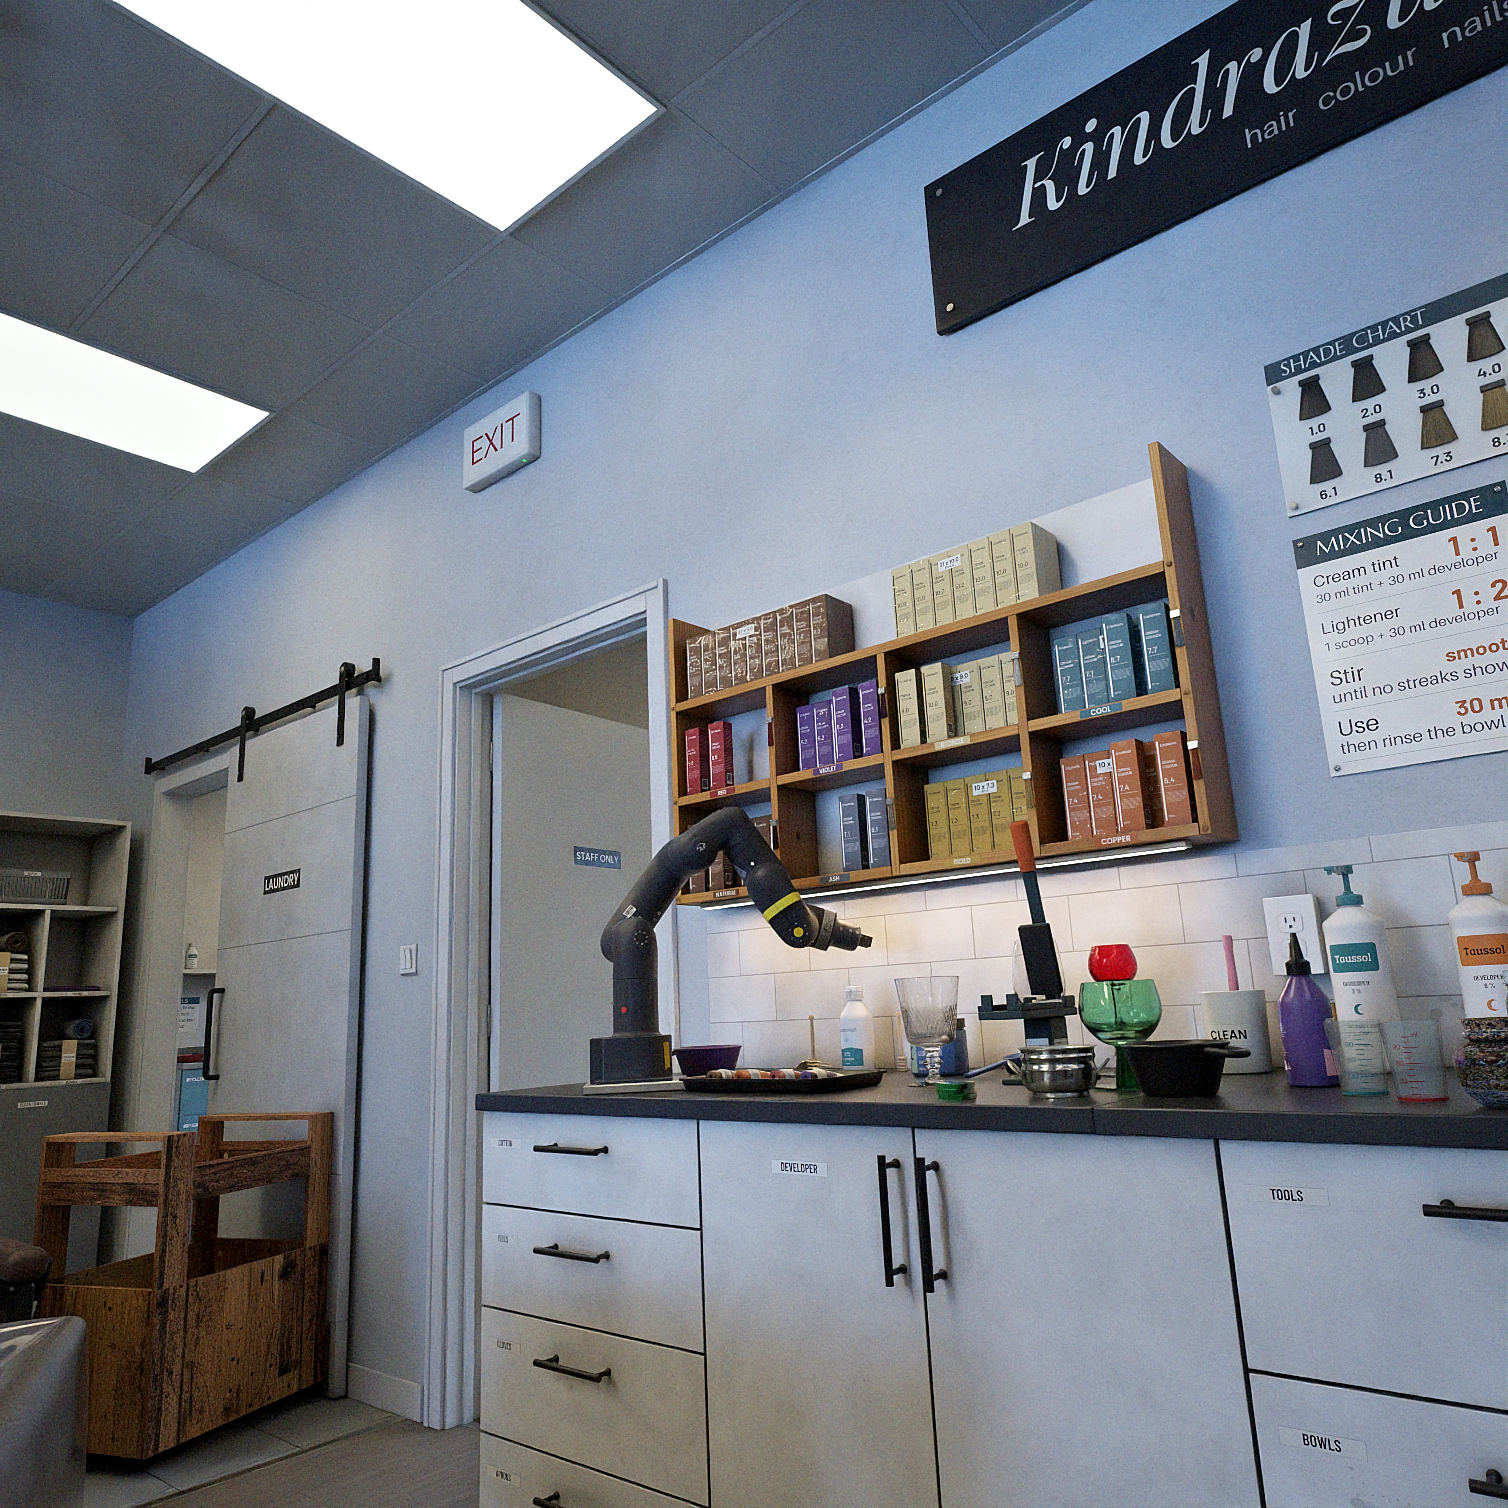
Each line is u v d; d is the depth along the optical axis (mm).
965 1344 1353
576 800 3648
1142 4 2164
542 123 2472
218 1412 2895
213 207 2690
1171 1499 1177
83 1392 1280
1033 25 2292
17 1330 1305
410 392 3517
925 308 2410
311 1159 3296
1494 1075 1066
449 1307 3006
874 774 2253
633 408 3026
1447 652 1660
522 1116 1958
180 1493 2604
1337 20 1877
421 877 3380
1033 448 2184
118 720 5155
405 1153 3233
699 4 2209
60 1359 1184
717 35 2281
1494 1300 1021
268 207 2698
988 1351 1333
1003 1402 1312
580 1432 1757
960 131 2416
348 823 3589
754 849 2075
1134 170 2090
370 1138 3362
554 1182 1879
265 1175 3131
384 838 3550
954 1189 1392
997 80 2369
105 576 4800
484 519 3431
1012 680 2056
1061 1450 1259
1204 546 1931
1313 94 1886
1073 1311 1273
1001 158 2296
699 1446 1598
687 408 2879
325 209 2714
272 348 3255
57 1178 2959
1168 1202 1221
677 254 2934
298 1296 3188
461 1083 3157
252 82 2329
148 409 3524
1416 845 1649
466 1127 3140
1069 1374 1266
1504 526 1635
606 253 2917
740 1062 2442
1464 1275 1038
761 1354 1550
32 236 2757
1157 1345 1208
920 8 2241
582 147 2545
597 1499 1713
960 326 2324
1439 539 1689
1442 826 1637
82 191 2619
